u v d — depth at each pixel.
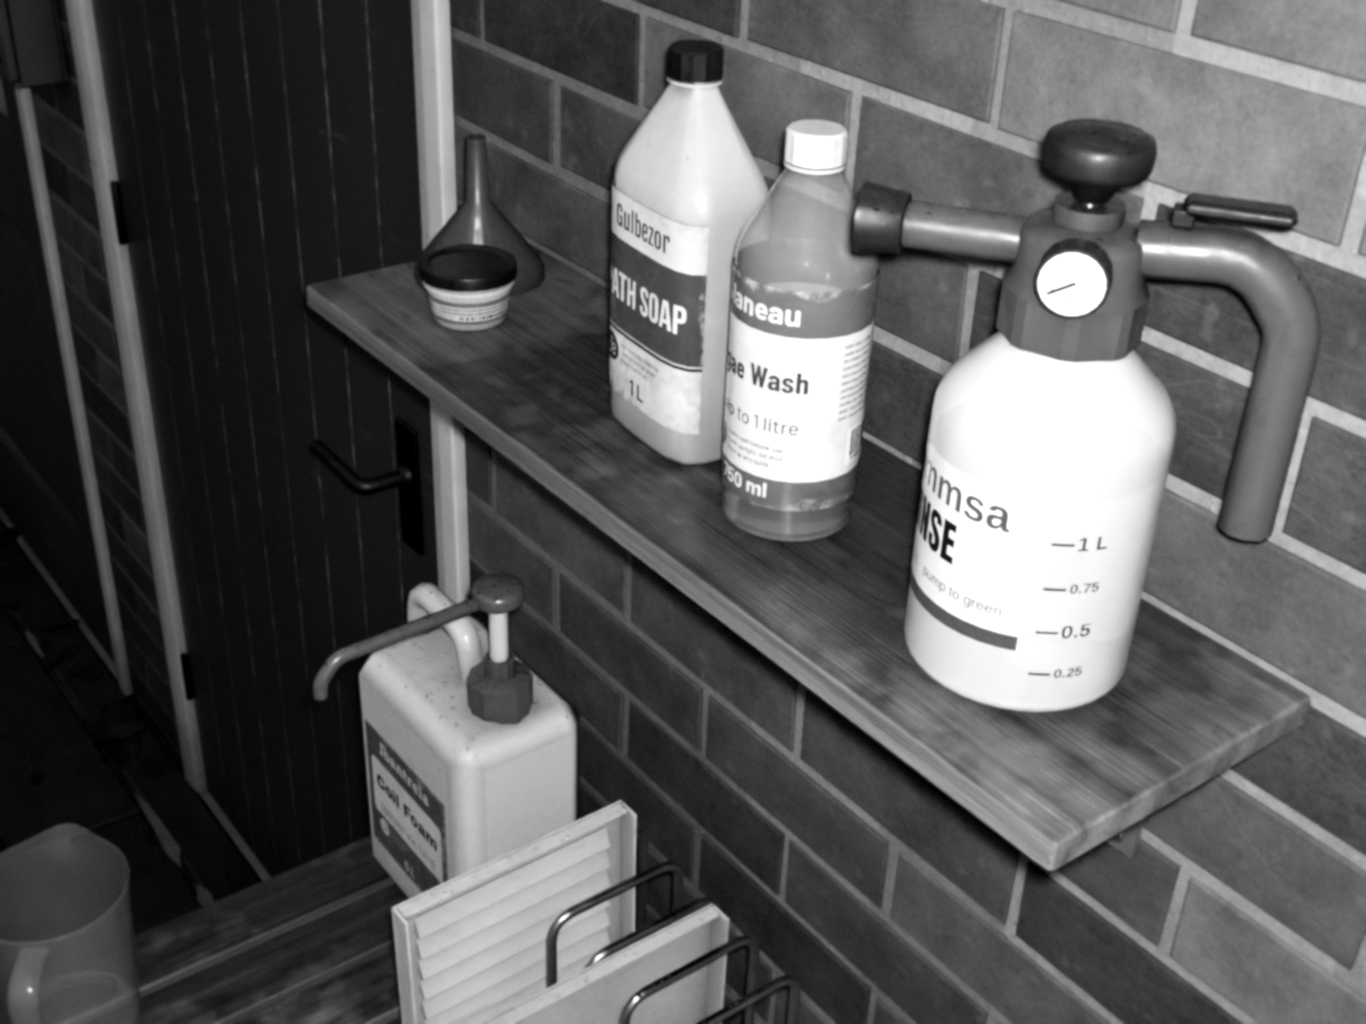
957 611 0.781
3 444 3.323
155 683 2.829
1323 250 0.752
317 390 1.823
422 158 1.426
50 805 2.716
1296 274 0.700
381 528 1.783
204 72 1.830
